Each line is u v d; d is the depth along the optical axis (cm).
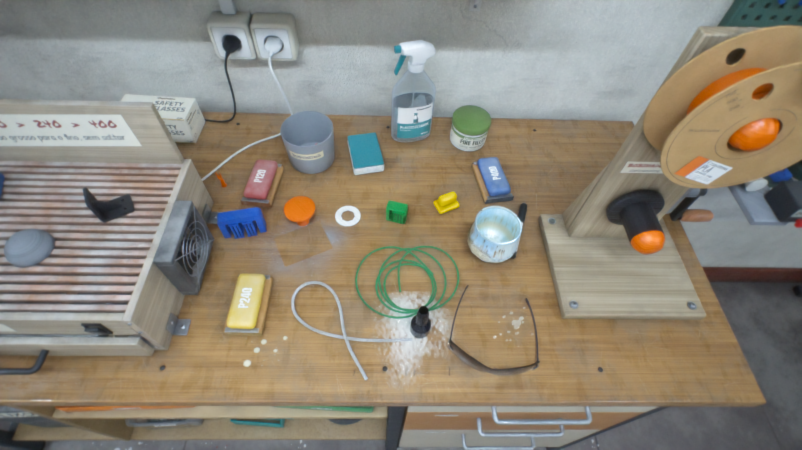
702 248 163.4
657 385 69.6
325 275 79.2
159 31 89.6
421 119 95.0
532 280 80.0
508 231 81.5
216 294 76.3
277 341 71.7
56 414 97.6
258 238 83.4
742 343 168.2
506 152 99.3
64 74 98.1
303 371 69.0
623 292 77.2
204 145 97.4
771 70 43.2
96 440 141.3
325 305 75.8
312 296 76.7
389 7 85.7
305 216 81.1
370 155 93.3
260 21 84.2
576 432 109.8
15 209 69.9
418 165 96.0
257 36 85.7
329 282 78.4
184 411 98.8
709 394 69.1
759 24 86.8
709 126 49.3
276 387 67.5
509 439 118.9
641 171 67.8
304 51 93.6
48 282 63.3
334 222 86.2
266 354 70.4
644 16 87.5
